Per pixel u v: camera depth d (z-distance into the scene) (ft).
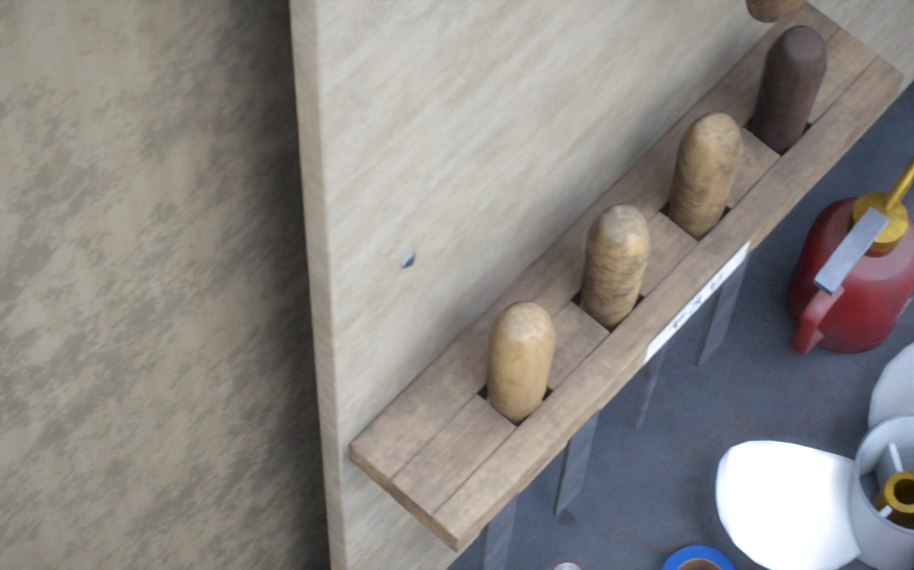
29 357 2.206
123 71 1.968
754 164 3.018
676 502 4.141
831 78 3.091
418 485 2.778
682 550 4.028
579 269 2.933
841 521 4.009
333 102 2.030
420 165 2.332
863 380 4.273
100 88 1.954
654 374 3.461
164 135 2.122
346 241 2.304
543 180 2.726
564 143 2.694
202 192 2.284
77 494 2.562
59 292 2.164
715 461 4.183
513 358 2.657
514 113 2.467
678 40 2.796
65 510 2.565
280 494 3.215
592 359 2.869
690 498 4.146
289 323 2.762
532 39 2.352
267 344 2.748
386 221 2.363
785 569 3.974
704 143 2.773
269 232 2.507
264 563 3.389
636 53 2.687
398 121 2.195
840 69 3.099
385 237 2.395
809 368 4.283
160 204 2.220
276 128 2.328
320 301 2.421
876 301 4.079
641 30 2.641
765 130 3.002
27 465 2.384
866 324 4.168
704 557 4.022
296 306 2.741
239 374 2.738
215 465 2.894
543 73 2.455
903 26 3.878
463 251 2.655
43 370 2.255
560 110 2.594
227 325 2.594
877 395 4.164
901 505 3.985
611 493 4.147
